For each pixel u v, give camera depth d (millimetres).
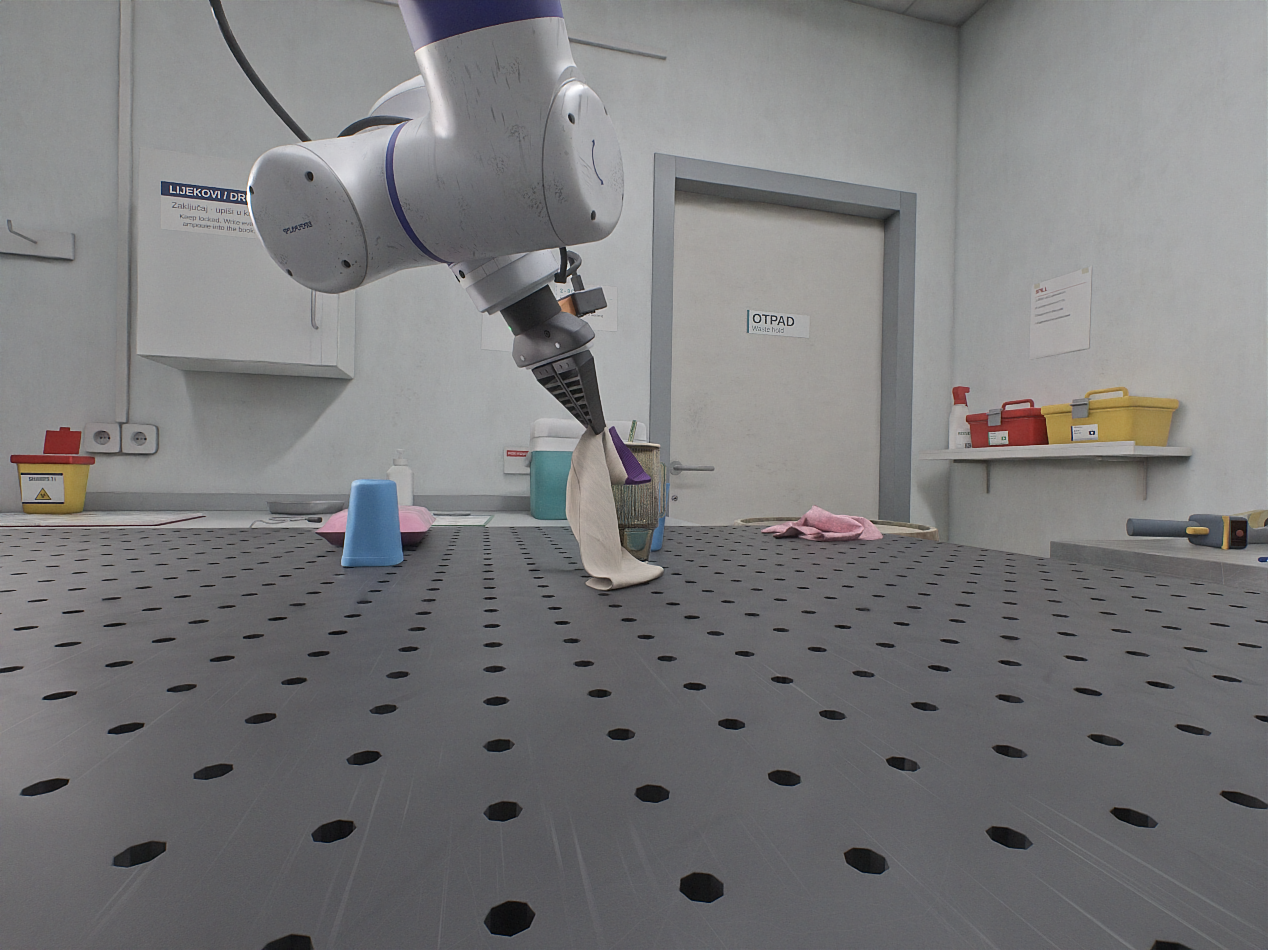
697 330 2232
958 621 491
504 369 1974
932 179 2377
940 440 2400
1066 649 409
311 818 196
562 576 662
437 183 409
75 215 1678
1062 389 1950
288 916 153
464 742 253
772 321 2304
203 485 1763
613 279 2061
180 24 1736
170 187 1537
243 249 1579
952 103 2397
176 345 1544
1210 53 1566
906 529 1794
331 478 1848
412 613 479
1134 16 1751
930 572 736
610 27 2049
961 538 2348
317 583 597
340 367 1676
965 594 599
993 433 1985
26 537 924
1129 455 1618
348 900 159
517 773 228
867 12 2297
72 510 1542
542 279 589
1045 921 156
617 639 414
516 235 422
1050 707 304
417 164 411
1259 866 180
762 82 2191
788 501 2333
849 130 2283
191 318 1552
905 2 2275
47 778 218
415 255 463
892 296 2365
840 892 166
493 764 235
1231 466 1508
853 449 2402
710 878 173
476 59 359
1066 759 247
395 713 282
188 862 173
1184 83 1623
